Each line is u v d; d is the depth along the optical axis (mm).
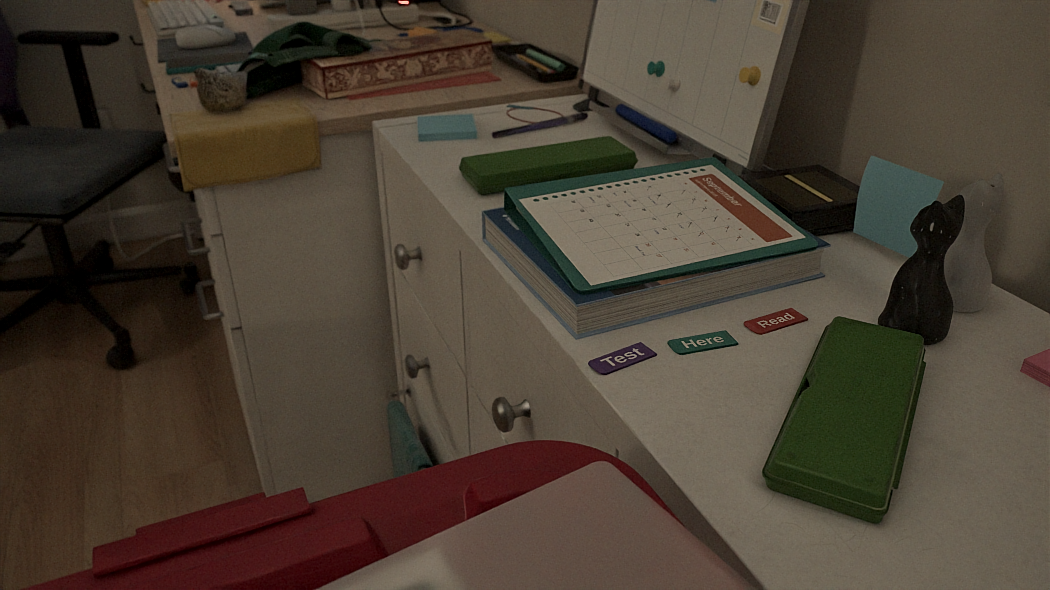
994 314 682
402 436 1200
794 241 719
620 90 1124
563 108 1196
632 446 562
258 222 1225
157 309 2196
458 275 900
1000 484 507
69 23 2259
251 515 460
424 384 1187
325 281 1313
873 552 462
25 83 2280
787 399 585
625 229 728
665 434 553
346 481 1509
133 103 2413
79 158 1903
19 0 2190
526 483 475
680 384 603
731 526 480
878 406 538
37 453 1692
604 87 1162
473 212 877
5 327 1939
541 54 1429
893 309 653
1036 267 750
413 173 990
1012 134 744
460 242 859
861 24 873
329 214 1265
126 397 1856
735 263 695
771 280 723
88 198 1776
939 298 626
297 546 436
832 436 513
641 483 486
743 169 897
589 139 1003
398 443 1225
